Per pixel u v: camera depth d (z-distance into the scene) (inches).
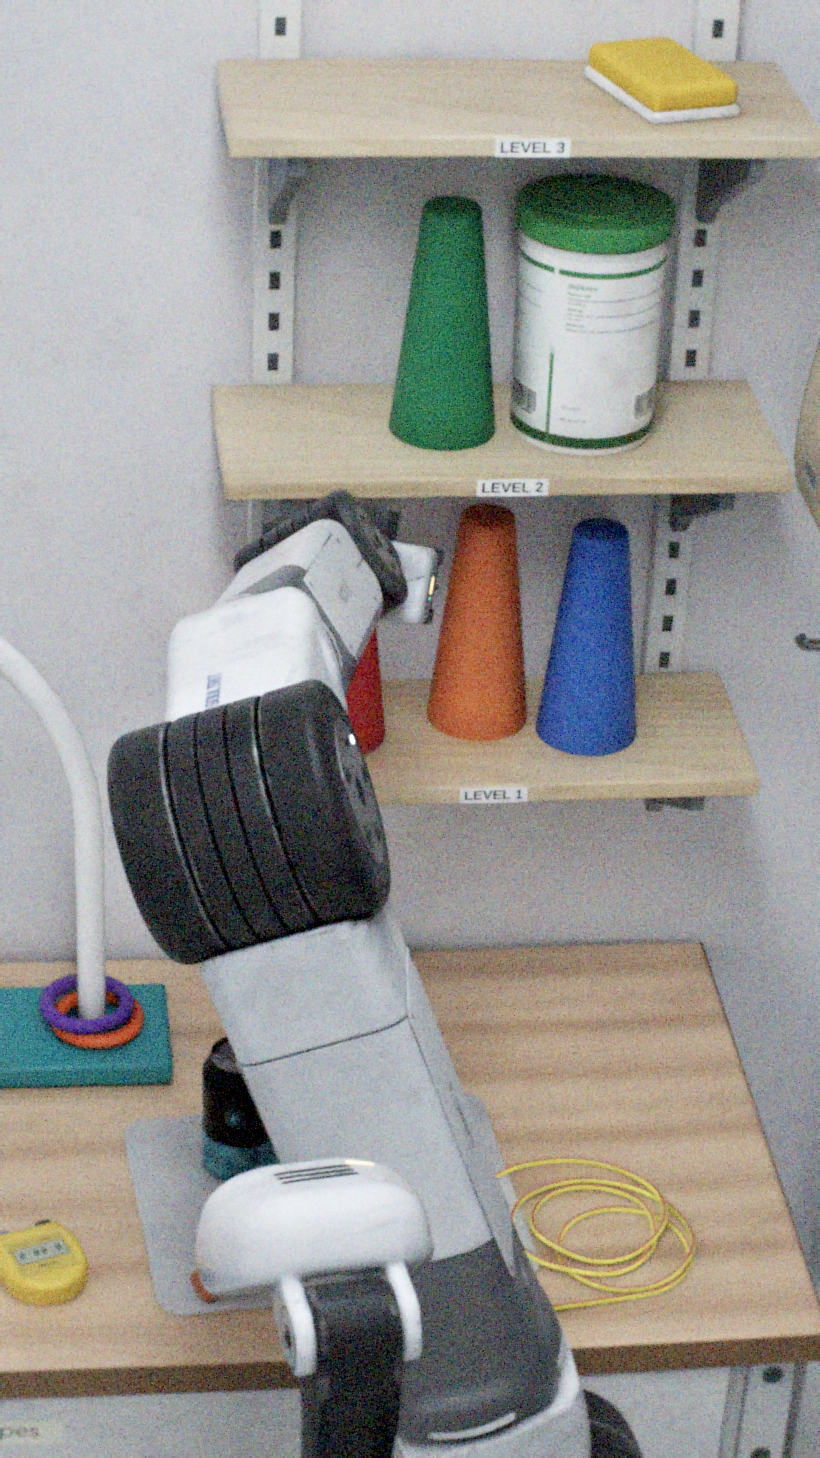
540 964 101.24
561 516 94.95
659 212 85.35
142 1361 84.34
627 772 91.94
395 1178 51.11
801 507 95.65
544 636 96.98
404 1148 60.22
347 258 90.01
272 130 80.85
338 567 70.14
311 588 66.02
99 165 87.78
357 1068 59.34
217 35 86.23
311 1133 60.04
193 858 56.71
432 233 85.01
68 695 96.24
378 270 90.30
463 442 87.38
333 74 84.85
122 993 96.12
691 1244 88.90
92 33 85.81
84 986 95.05
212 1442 86.27
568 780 91.44
